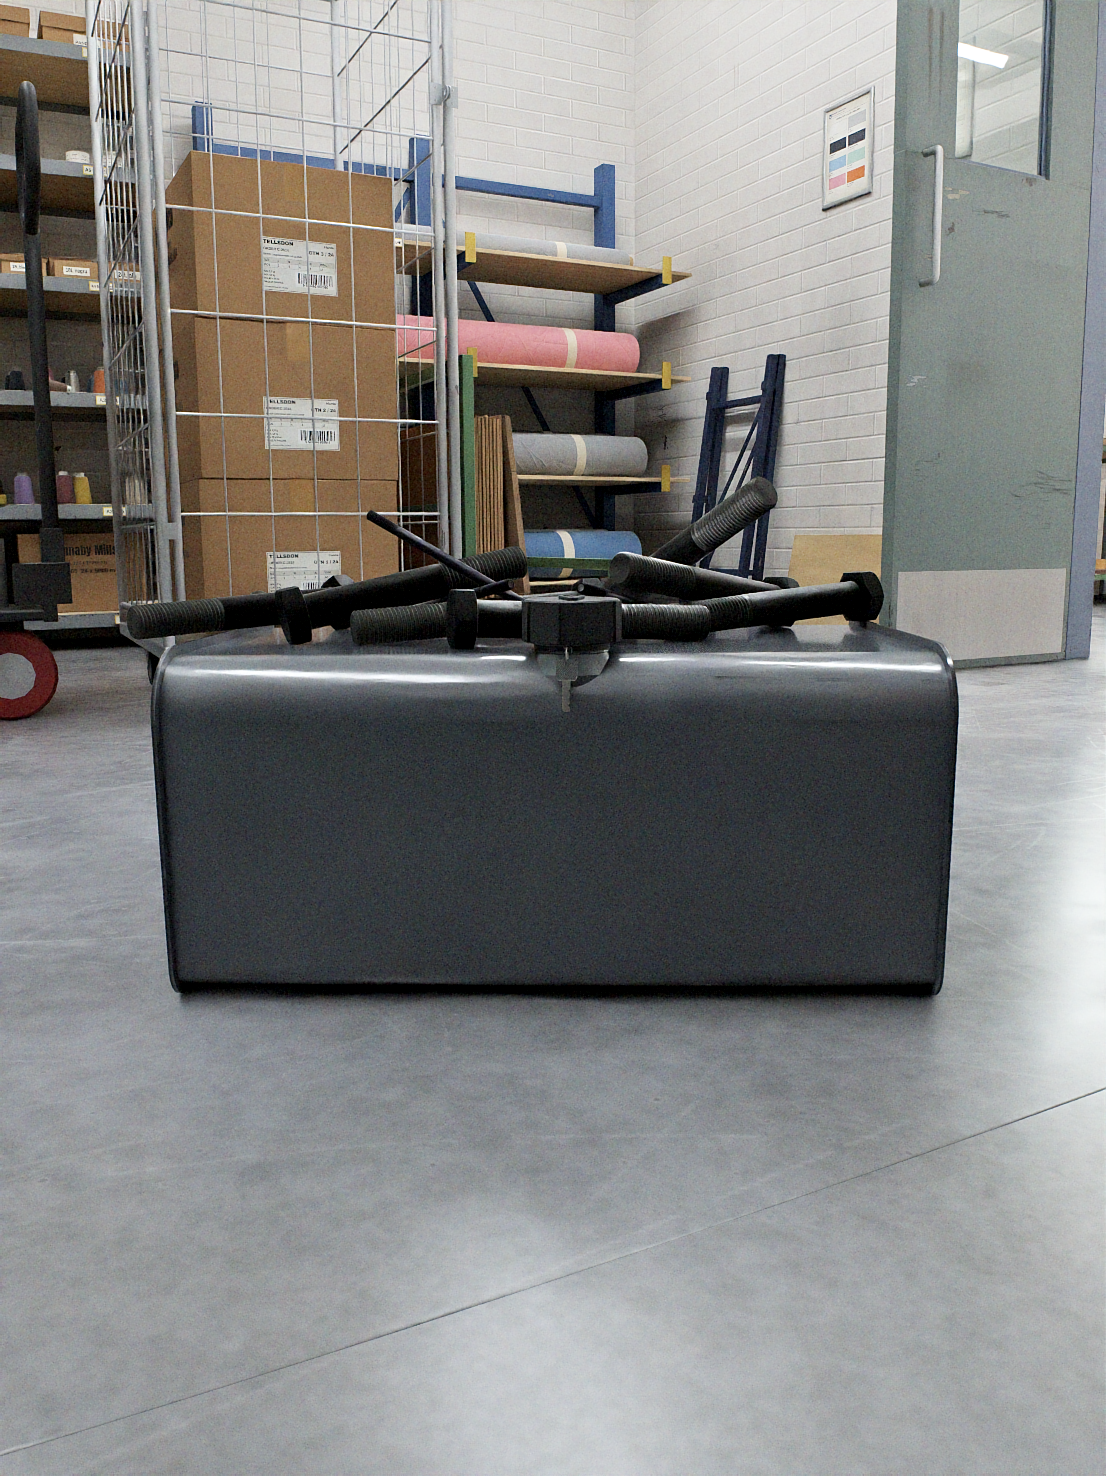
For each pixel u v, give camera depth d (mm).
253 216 2030
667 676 825
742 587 1023
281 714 825
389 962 855
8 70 3497
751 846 832
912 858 831
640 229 4838
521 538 2452
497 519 2429
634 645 912
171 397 2007
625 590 1048
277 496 2214
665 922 844
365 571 2315
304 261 2169
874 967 845
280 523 2225
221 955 857
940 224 2605
